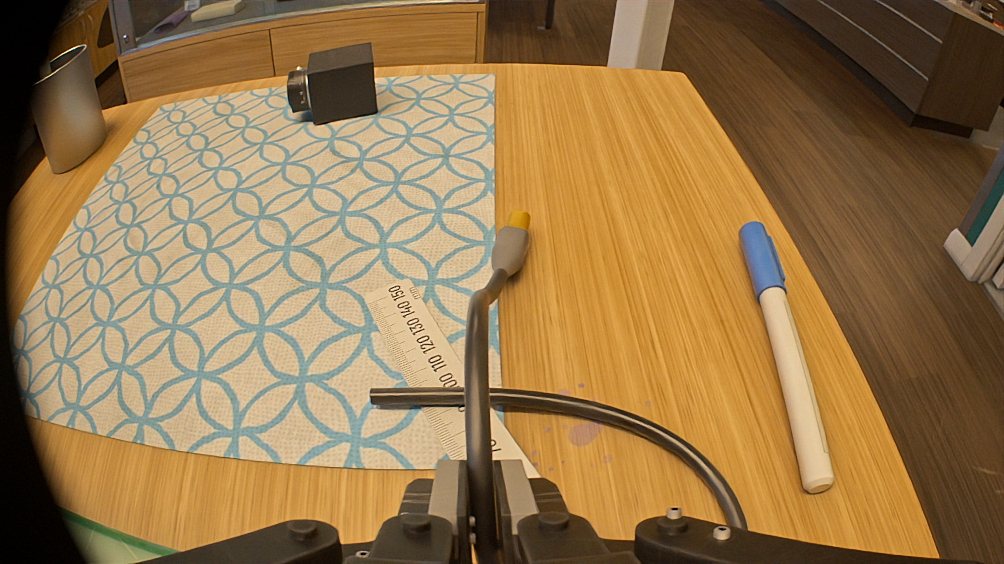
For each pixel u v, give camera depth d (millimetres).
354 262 224
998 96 2258
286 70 1211
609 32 2631
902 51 2315
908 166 2045
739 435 186
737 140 1920
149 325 176
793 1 3304
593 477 169
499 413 180
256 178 258
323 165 274
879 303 1370
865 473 177
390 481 156
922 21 2114
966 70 2129
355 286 213
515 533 85
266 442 155
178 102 322
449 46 1278
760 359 214
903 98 2372
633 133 334
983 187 1428
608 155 311
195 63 1105
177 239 217
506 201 268
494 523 112
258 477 145
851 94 2556
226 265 210
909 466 989
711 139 343
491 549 110
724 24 3081
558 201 273
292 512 140
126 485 123
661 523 77
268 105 321
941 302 1410
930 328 1321
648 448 179
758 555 66
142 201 232
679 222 273
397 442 166
